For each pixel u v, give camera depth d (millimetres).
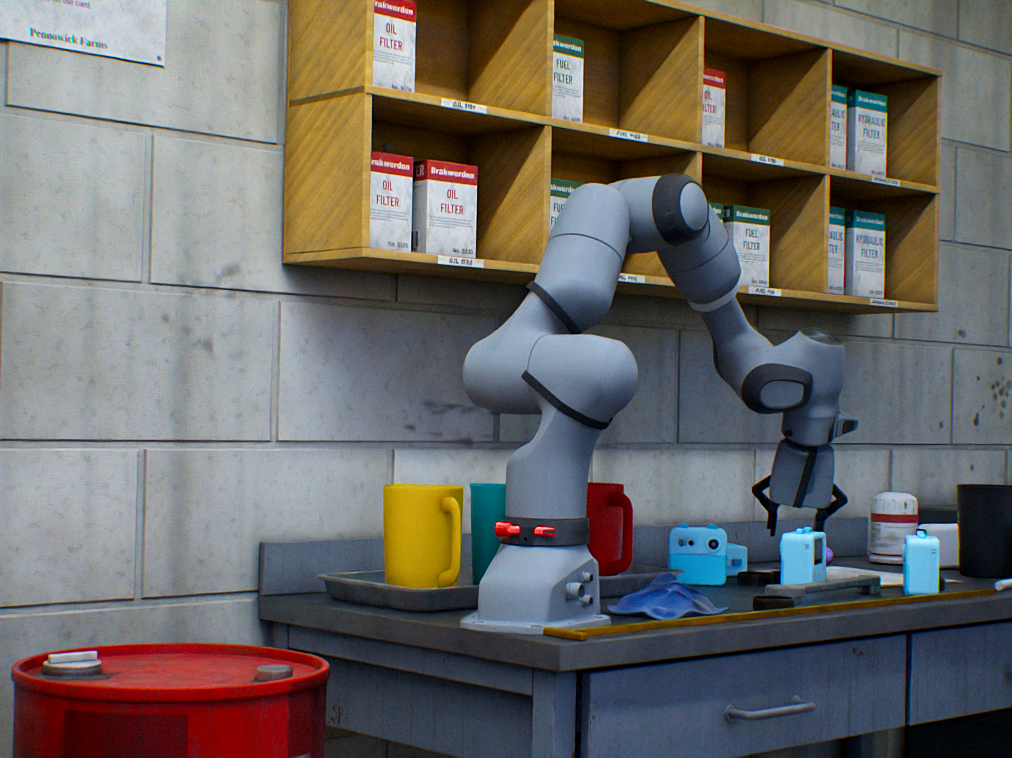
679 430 3215
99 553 2407
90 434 2398
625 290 3019
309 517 2649
